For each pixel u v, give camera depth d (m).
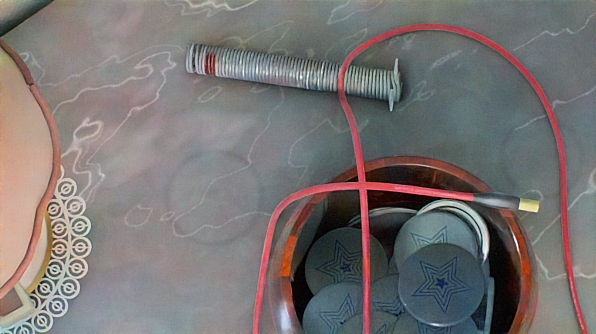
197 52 0.907
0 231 0.671
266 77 0.902
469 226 0.832
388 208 0.879
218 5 0.941
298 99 0.916
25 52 0.938
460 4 0.932
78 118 0.920
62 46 0.938
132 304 0.879
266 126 0.912
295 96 0.917
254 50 0.929
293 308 0.773
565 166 0.889
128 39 0.936
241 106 0.917
